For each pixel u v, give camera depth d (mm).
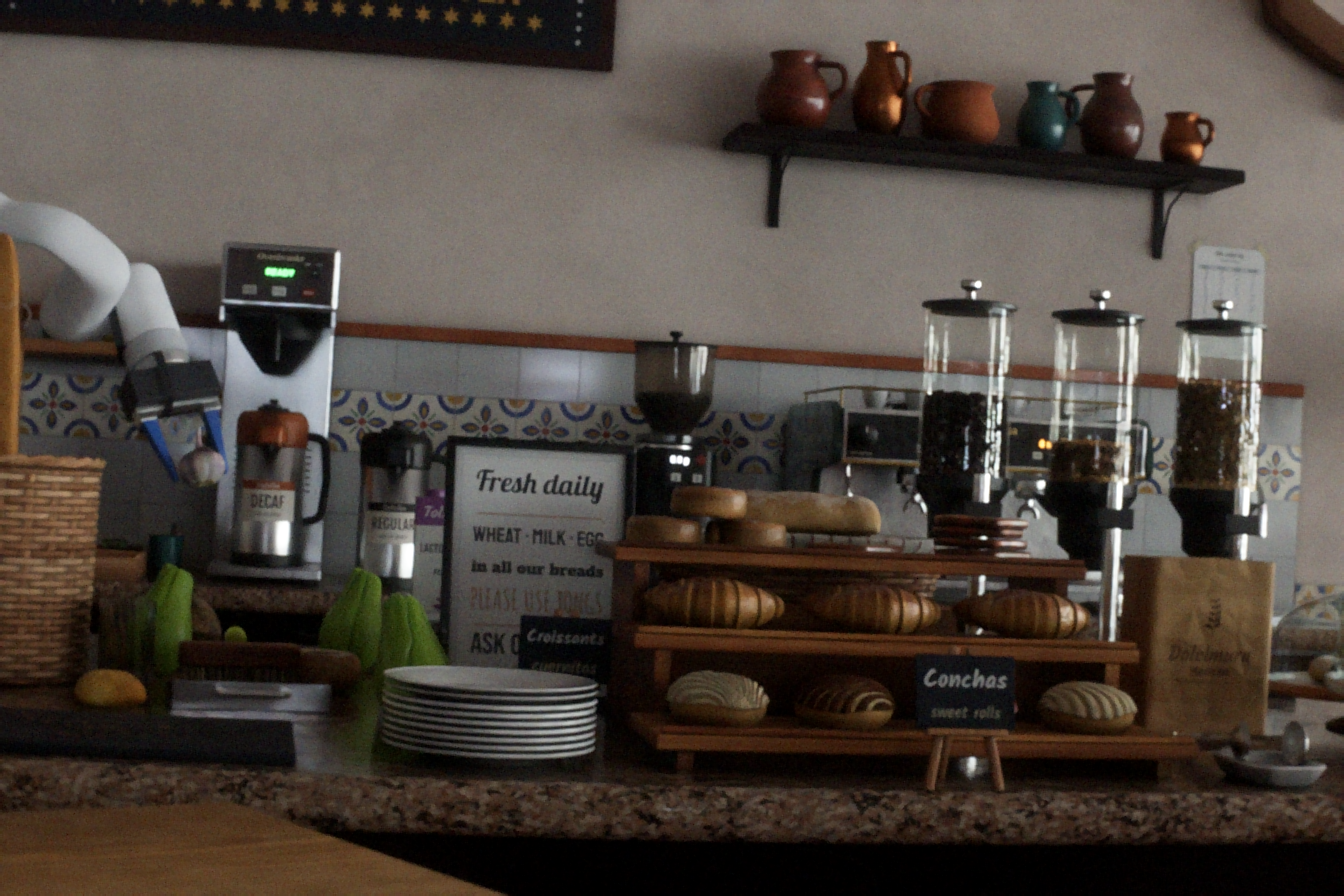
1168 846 1888
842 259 5142
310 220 4917
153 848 1014
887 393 4709
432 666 1966
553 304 5016
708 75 5089
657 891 1804
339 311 4926
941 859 1850
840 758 2018
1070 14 5258
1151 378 5259
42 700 2097
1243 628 2297
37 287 4802
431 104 4970
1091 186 5260
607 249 5041
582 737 1846
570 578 2396
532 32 4986
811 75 4933
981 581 2827
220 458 2347
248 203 4891
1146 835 1839
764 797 1782
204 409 2393
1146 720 2276
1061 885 1869
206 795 1694
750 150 5065
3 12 4765
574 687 1895
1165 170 5042
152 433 2344
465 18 4958
